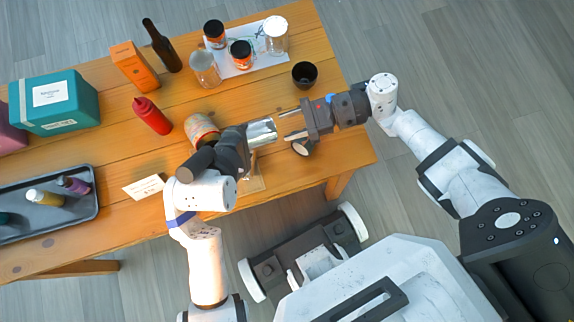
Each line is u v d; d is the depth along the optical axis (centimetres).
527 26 206.0
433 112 192.5
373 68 200.8
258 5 214.6
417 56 202.3
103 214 103.4
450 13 209.8
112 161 107.9
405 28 207.7
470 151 67.3
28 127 102.7
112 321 166.7
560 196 178.2
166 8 215.5
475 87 196.0
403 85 197.4
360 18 210.4
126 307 168.3
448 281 41.7
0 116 101.5
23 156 109.0
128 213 103.3
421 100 194.6
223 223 178.3
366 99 84.9
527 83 196.0
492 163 66.7
